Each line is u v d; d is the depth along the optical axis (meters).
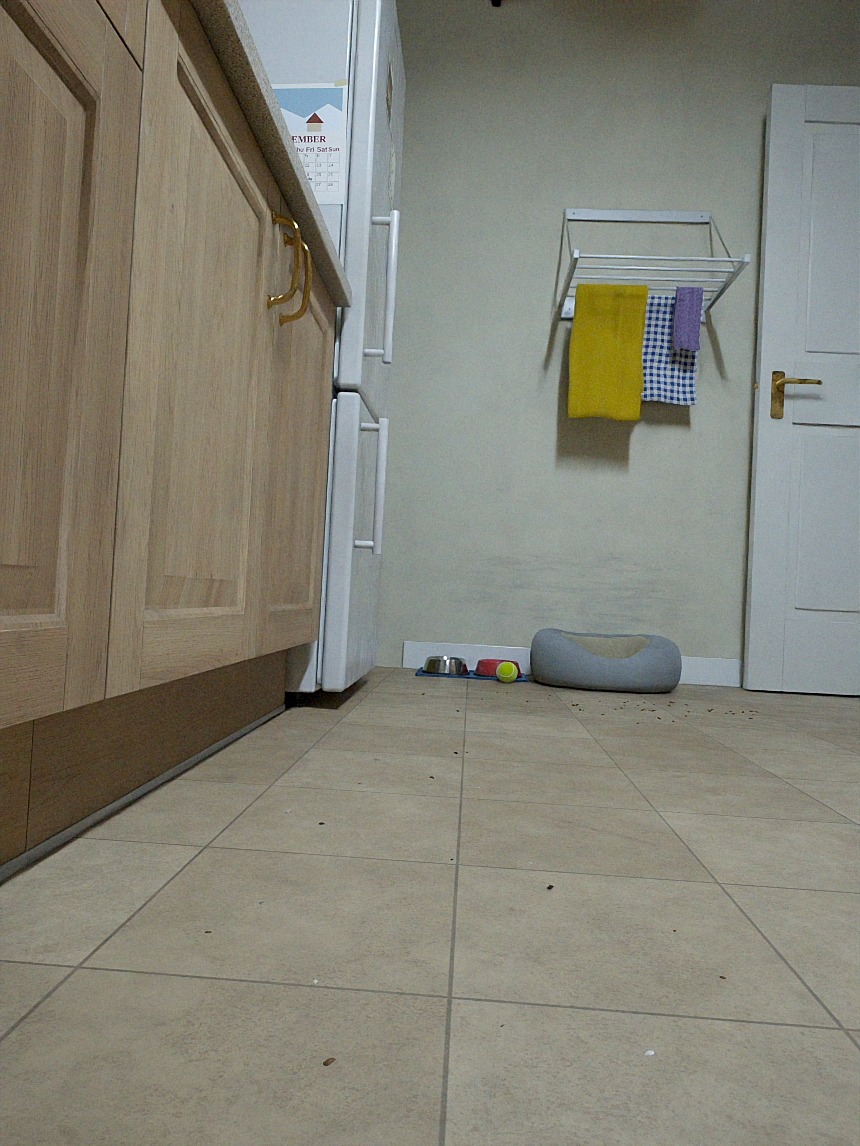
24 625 0.566
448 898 0.669
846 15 2.688
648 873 0.757
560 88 2.737
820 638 2.492
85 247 0.629
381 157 1.833
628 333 2.527
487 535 2.709
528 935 0.603
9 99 0.518
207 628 0.957
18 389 0.544
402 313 2.747
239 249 1.010
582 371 2.537
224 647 1.027
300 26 1.714
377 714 1.651
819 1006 0.517
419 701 1.883
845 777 1.253
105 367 0.665
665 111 2.714
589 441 2.698
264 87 0.969
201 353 0.893
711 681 2.638
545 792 1.055
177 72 0.802
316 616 1.625
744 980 0.548
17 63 0.525
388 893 0.673
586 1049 0.454
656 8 2.726
